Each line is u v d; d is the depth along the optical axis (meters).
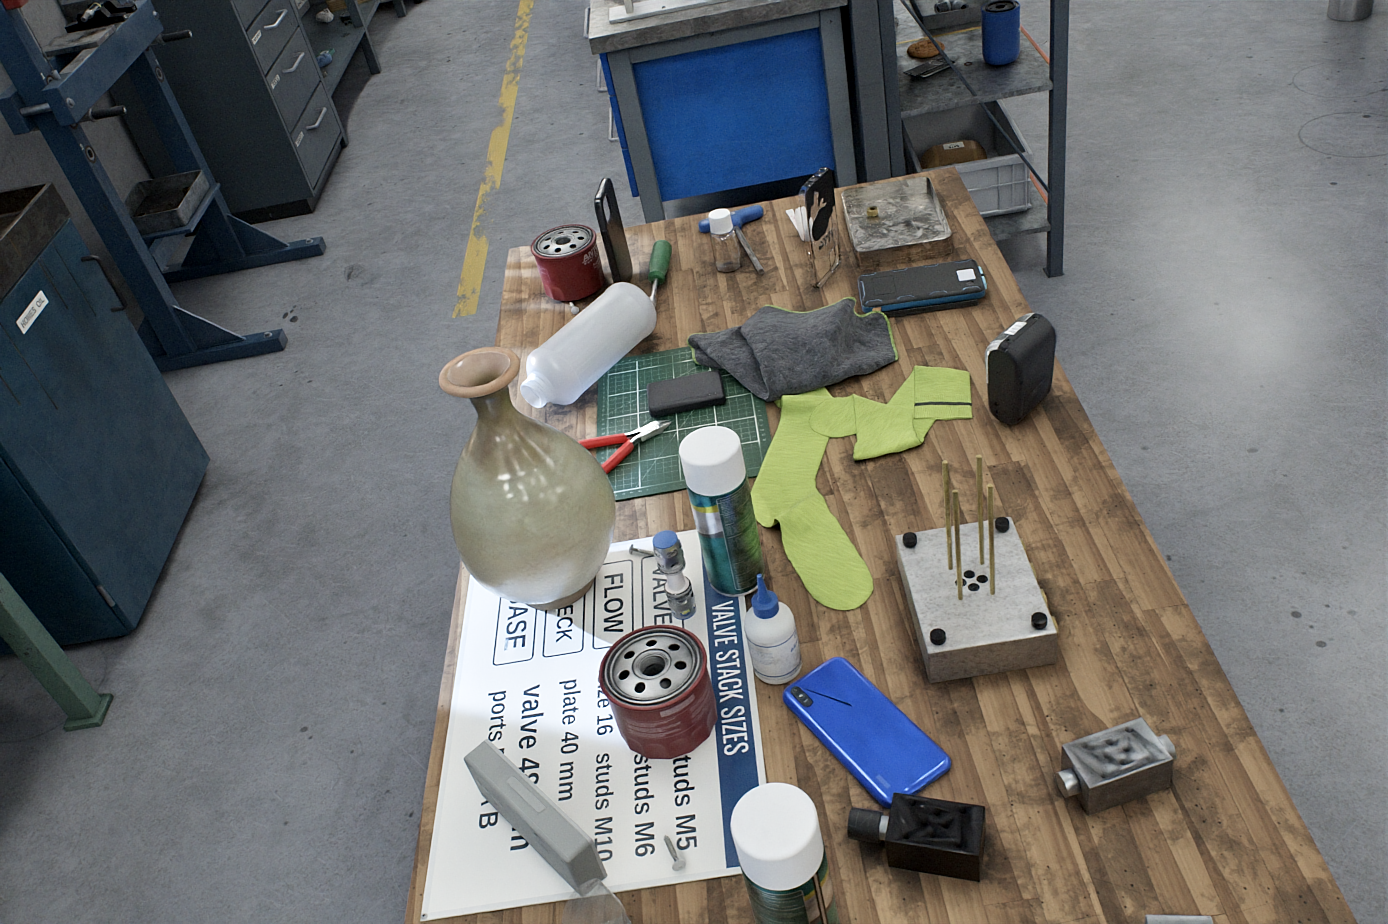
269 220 4.304
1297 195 3.213
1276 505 2.333
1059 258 3.075
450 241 3.913
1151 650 1.071
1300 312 2.805
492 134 4.583
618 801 1.042
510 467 1.120
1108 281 3.049
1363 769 1.860
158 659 2.558
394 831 2.095
